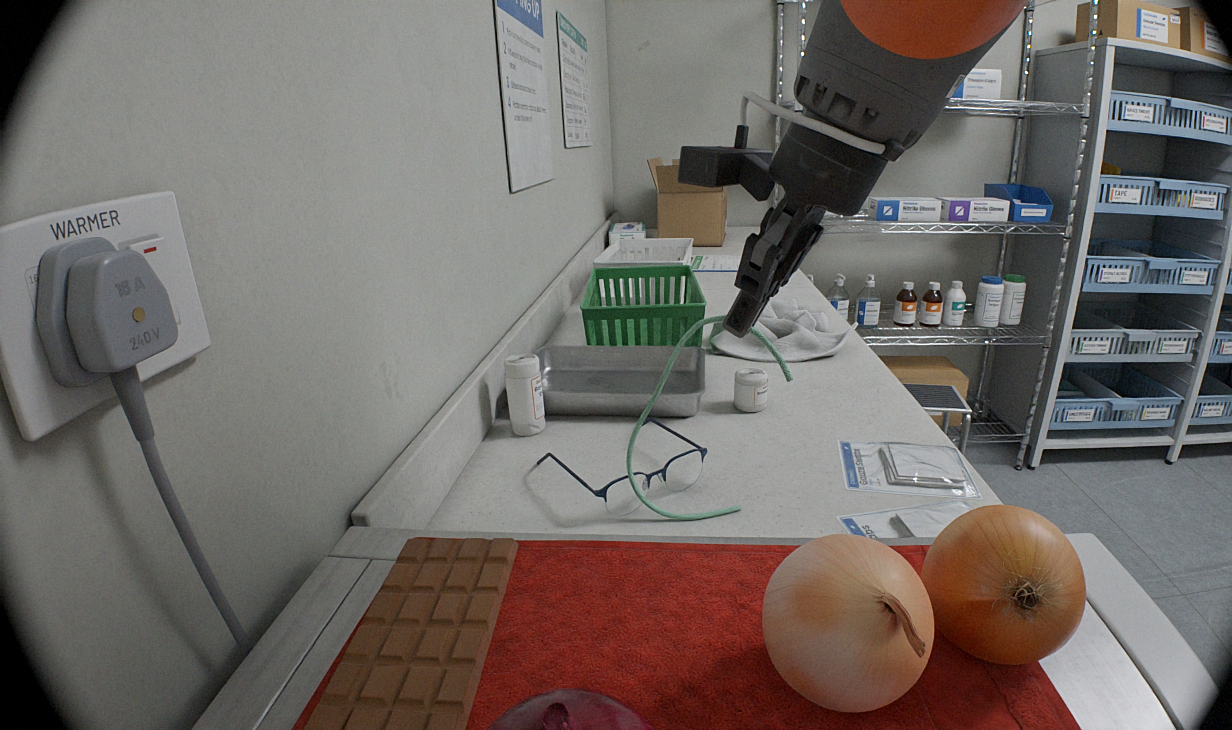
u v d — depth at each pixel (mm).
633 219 2417
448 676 274
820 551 254
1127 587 313
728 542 382
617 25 2152
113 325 213
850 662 224
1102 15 1733
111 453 253
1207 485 1981
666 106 2247
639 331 945
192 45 294
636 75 2214
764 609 260
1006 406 2386
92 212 230
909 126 363
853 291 2453
